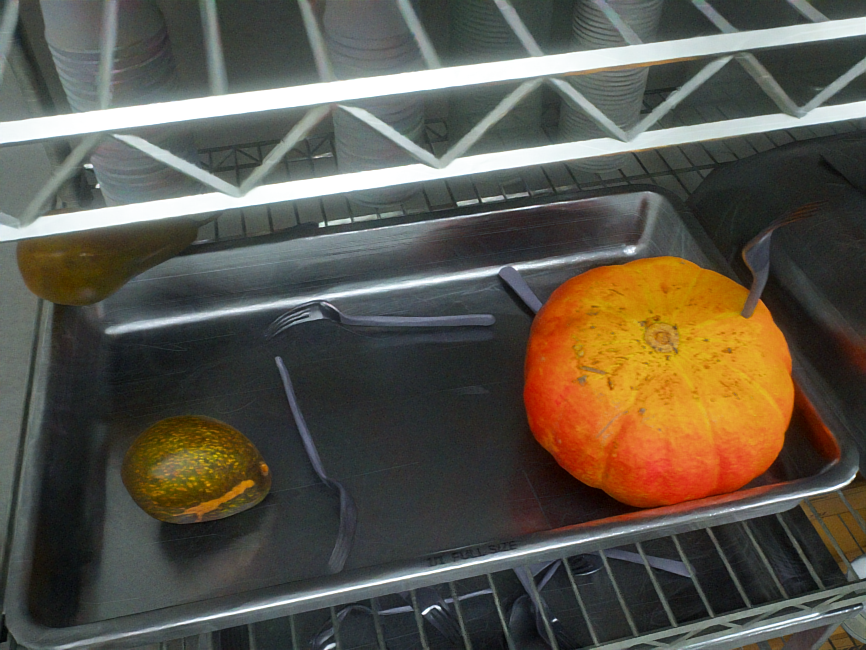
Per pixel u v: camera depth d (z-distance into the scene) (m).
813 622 0.712
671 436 0.482
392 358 0.660
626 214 0.724
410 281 0.715
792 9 0.969
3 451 1.193
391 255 0.697
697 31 0.960
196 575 0.529
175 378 0.645
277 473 0.583
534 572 0.822
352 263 0.693
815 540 0.757
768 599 0.822
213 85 0.189
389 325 0.676
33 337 0.678
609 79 0.761
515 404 0.627
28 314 1.025
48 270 0.566
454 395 0.633
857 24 0.209
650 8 0.717
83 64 0.629
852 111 0.229
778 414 0.500
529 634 0.802
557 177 1.069
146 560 0.537
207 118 0.184
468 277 0.723
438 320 0.672
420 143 0.775
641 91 0.789
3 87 0.815
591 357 0.510
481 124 0.204
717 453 0.486
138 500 0.508
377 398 0.631
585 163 0.834
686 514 0.488
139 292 0.666
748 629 0.533
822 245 0.634
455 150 0.208
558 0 0.890
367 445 0.600
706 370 0.499
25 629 0.440
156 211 0.199
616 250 0.744
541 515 0.559
